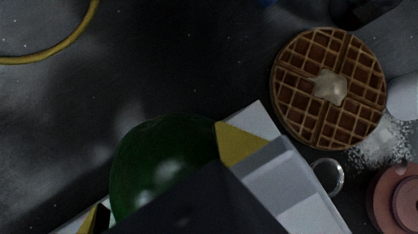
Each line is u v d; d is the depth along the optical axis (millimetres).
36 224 442
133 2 496
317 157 522
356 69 537
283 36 534
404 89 508
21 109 453
